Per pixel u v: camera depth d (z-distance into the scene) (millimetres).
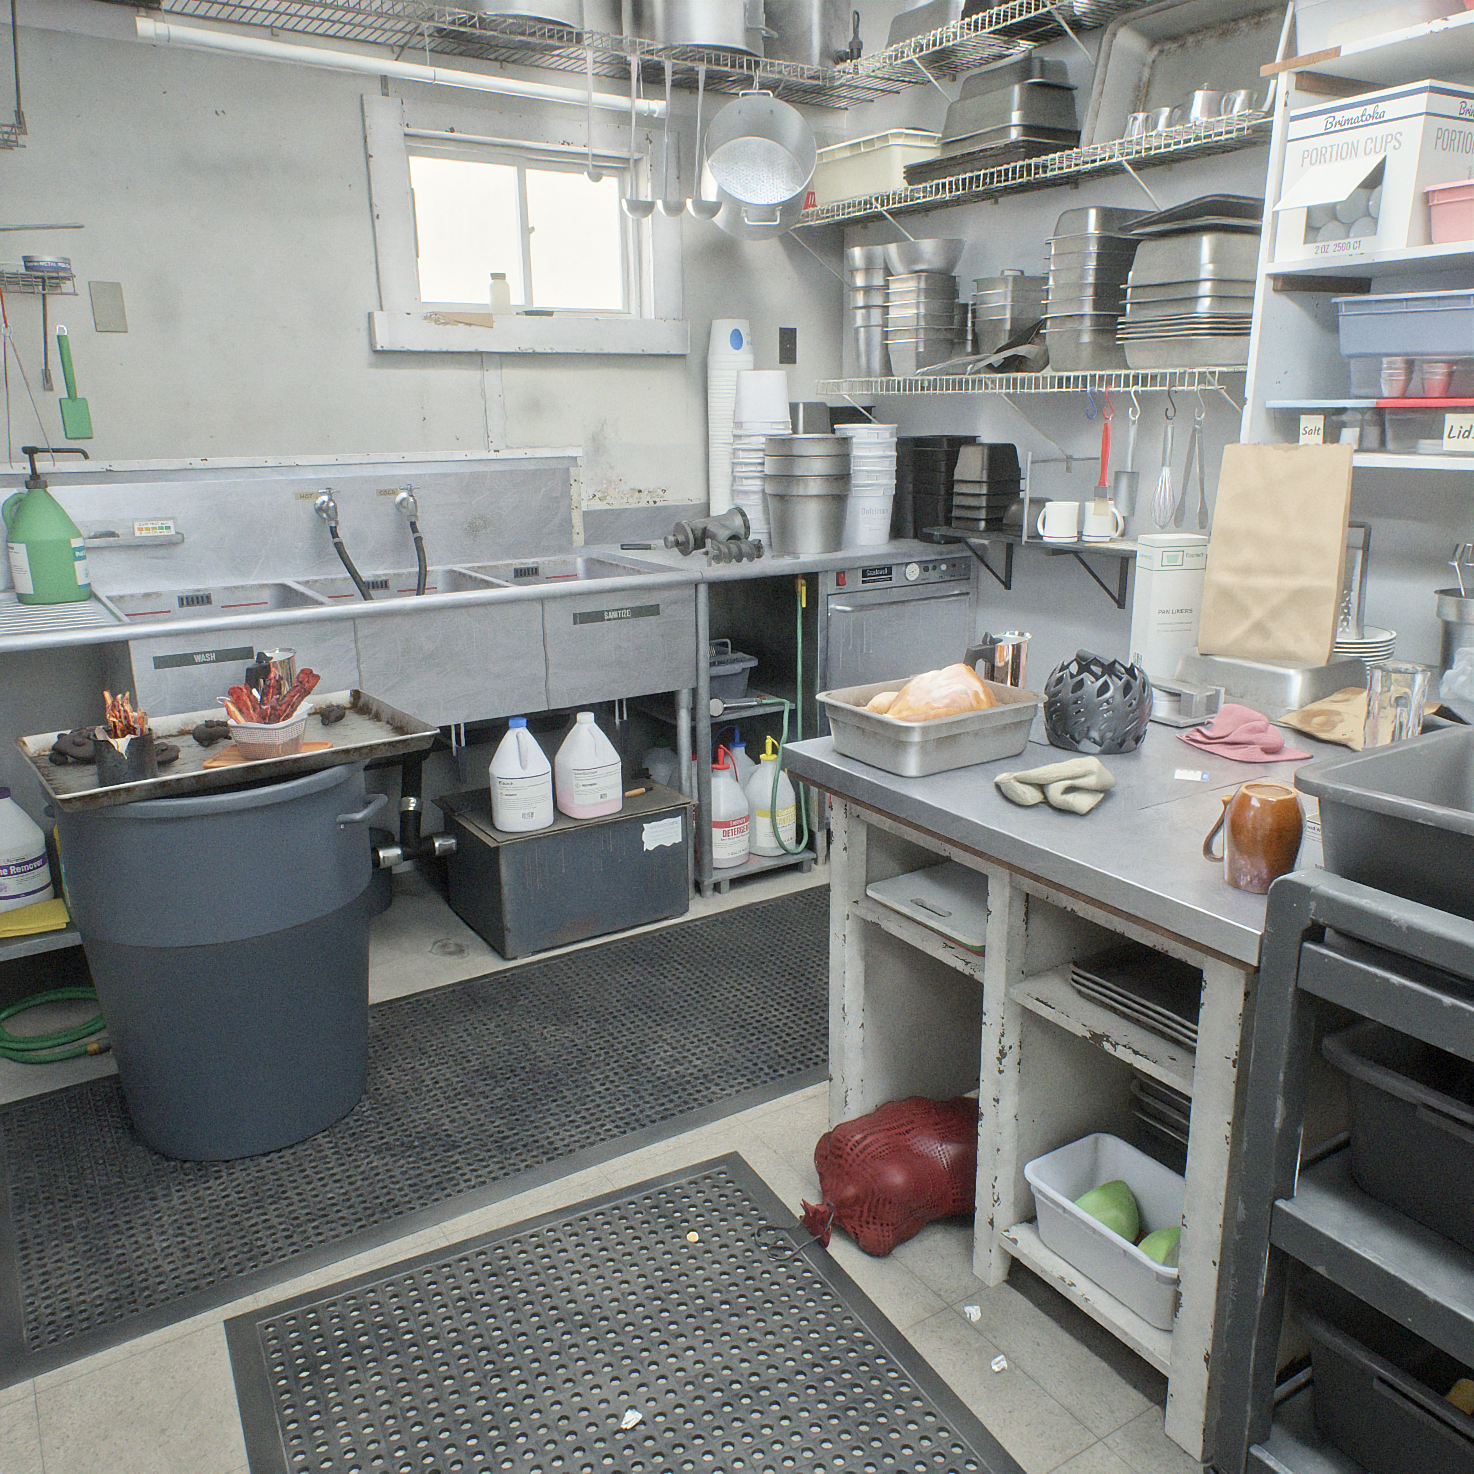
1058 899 1765
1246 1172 1448
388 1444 1737
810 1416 1771
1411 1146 1384
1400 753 1455
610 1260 2096
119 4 2965
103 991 2310
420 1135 2446
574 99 3229
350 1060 2495
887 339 3743
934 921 2039
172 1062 2295
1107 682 2058
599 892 3295
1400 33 2271
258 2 3124
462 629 3006
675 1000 2971
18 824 3040
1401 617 2778
